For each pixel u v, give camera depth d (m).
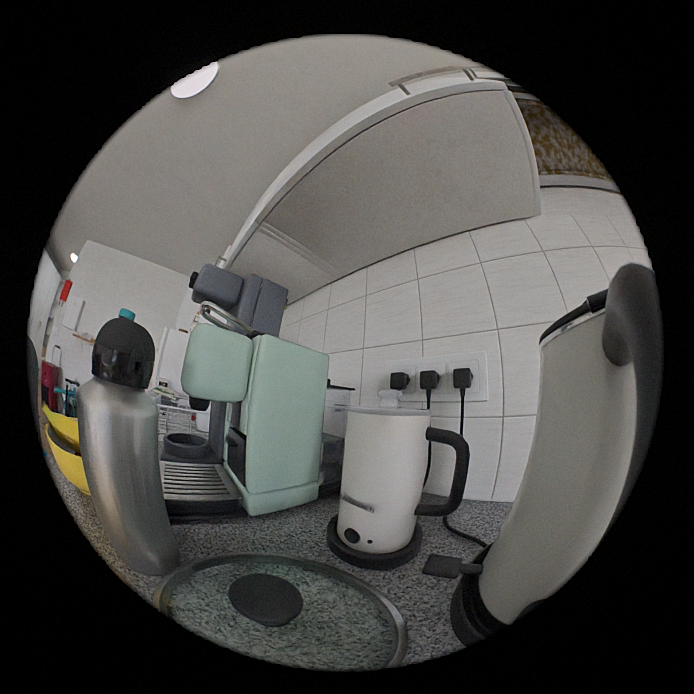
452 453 0.270
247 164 0.755
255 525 0.151
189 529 0.097
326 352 0.552
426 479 0.265
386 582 0.082
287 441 0.219
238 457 0.205
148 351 0.084
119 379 0.060
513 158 0.116
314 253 0.480
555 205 0.161
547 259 0.199
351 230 0.393
